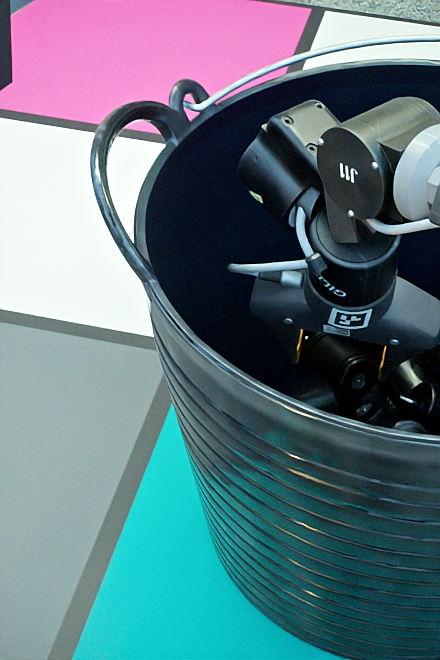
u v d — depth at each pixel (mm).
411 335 957
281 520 835
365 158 803
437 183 779
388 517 785
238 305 1029
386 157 800
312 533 826
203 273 981
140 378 1126
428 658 915
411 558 814
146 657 937
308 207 883
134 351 1148
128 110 877
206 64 1459
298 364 1096
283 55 1474
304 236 882
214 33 1503
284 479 797
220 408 797
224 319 1019
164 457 1065
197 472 909
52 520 1020
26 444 1073
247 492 843
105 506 1030
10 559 993
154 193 892
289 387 1098
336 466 764
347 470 763
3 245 1243
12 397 1108
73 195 1296
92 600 969
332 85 989
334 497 785
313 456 767
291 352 1044
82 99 1409
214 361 770
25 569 987
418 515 776
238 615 962
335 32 1509
